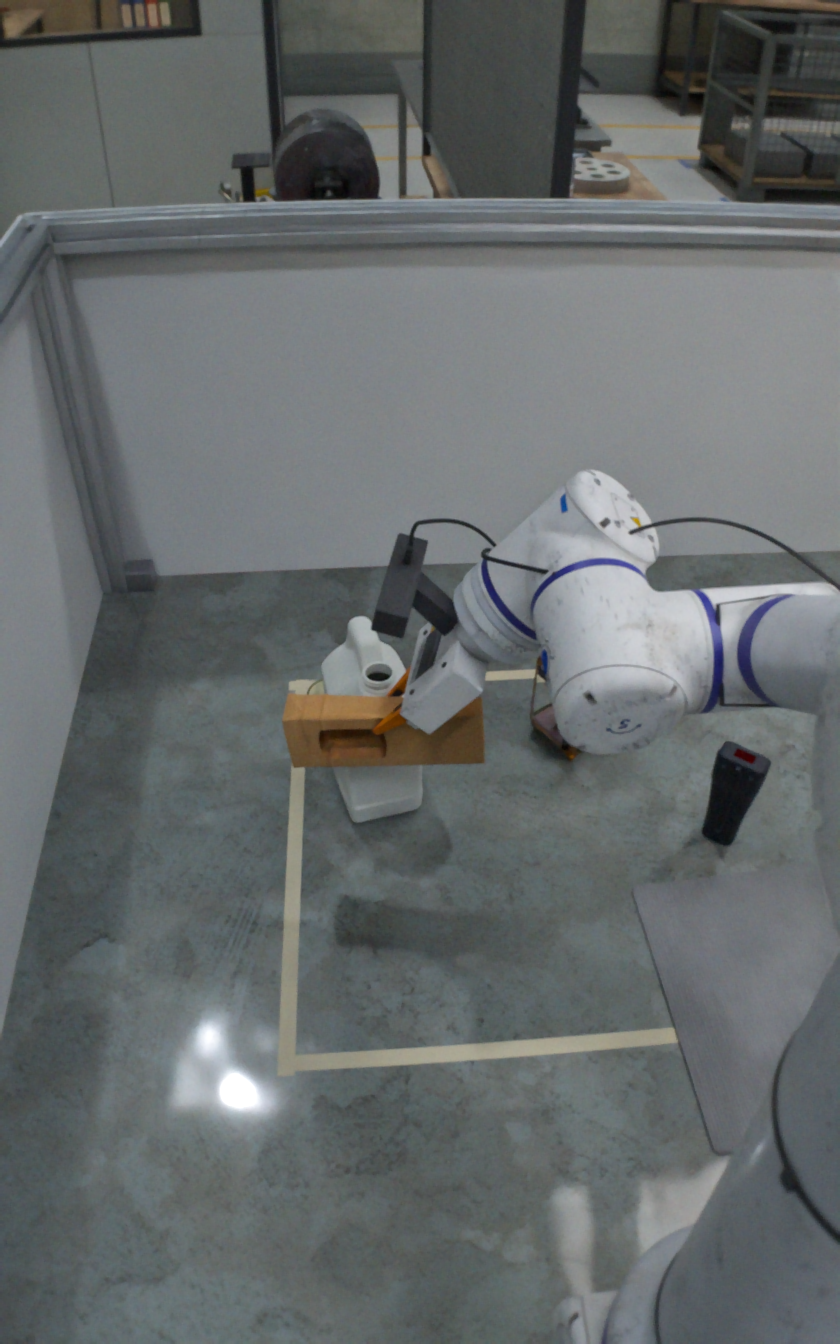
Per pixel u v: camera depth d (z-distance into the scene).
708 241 1.259
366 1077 0.997
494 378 1.413
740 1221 0.381
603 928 1.132
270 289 1.295
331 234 1.215
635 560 0.815
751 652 0.723
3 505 1.116
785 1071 0.349
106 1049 1.009
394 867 1.190
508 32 2.085
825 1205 0.316
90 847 1.199
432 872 1.186
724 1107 0.973
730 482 1.568
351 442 1.462
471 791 1.279
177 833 1.219
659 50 7.709
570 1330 0.621
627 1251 0.873
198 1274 0.850
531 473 1.526
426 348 1.373
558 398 1.443
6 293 1.021
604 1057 1.016
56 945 1.098
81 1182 0.906
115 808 1.245
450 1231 0.886
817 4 6.922
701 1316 0.434
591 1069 1.006
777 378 1.448
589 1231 0.887
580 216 1.225
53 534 1.306
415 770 1.195
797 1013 1.050
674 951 1.108
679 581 1.608
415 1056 1.014
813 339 1.409
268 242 1.214
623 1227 0.889
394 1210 0.899
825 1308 0.342
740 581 1.612
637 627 0.756
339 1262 0.863
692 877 1.186
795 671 0.653
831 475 1.574
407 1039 1.028
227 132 4.888
